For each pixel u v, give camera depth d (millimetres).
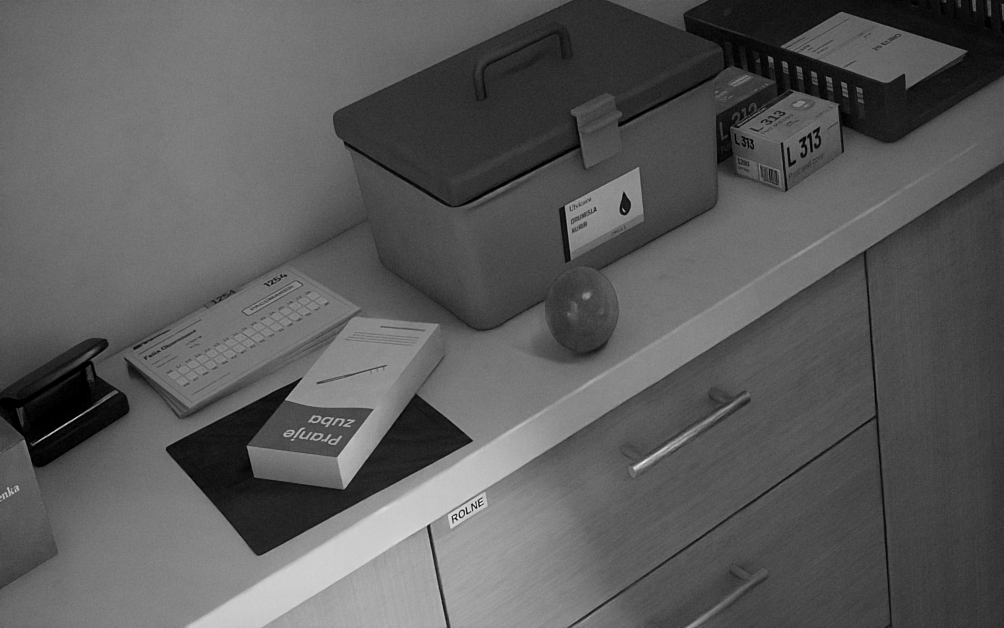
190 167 2010
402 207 1939
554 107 1898
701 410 1921
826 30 2328
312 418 1769
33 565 1709
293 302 2003
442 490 1723
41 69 1880
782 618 2084
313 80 2071
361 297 2011
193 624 1602
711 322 1867
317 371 1836
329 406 1780
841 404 2046
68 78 1900
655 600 1955
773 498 2021
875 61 2231
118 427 1887
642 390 1837
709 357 1907
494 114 1911
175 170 2000
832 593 2124
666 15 2341
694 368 1899
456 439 1755
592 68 1959
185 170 2008
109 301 1995
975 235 2108
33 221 1919
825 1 2412
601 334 1808
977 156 2043
